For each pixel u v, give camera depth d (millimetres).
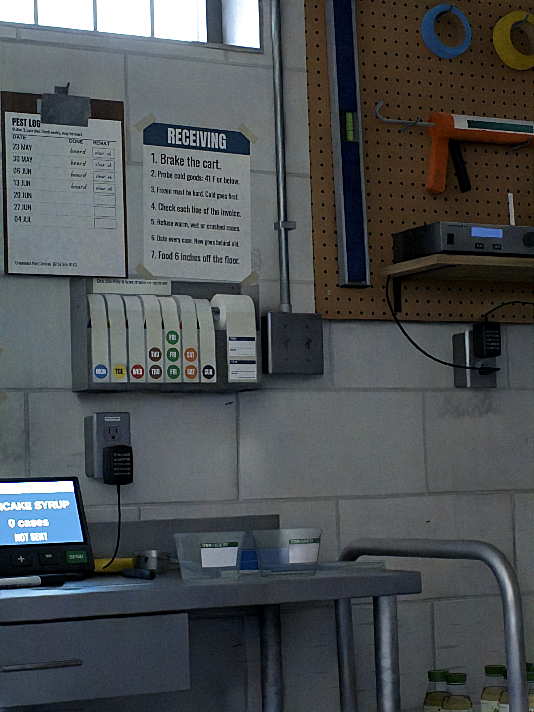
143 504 2925
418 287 3213
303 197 3132
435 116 3227
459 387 3258
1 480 2723
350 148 3104
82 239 2896
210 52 3064
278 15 3111
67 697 2336
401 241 3121
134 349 2858
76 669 2345
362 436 3150
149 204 2976
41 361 2857
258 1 3120
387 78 3220
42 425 2849
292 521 3064
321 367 3058
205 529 2956
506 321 3306
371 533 3142
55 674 2330
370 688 3113
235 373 2946
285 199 3086
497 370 3184
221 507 2997
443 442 3236
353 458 3137
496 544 3276
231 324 2951
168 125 3007
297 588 2510
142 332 2868
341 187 3082
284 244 3076
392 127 3216
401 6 3249
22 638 2312
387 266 3144
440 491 3224
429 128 3245
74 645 2347
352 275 3074
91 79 2946
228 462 3011
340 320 3148
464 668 3216
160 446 2950
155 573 2625
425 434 3218
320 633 3072
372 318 3158
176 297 2926
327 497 3103
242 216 3063
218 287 3026
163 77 3014
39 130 2876
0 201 2846
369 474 3151
